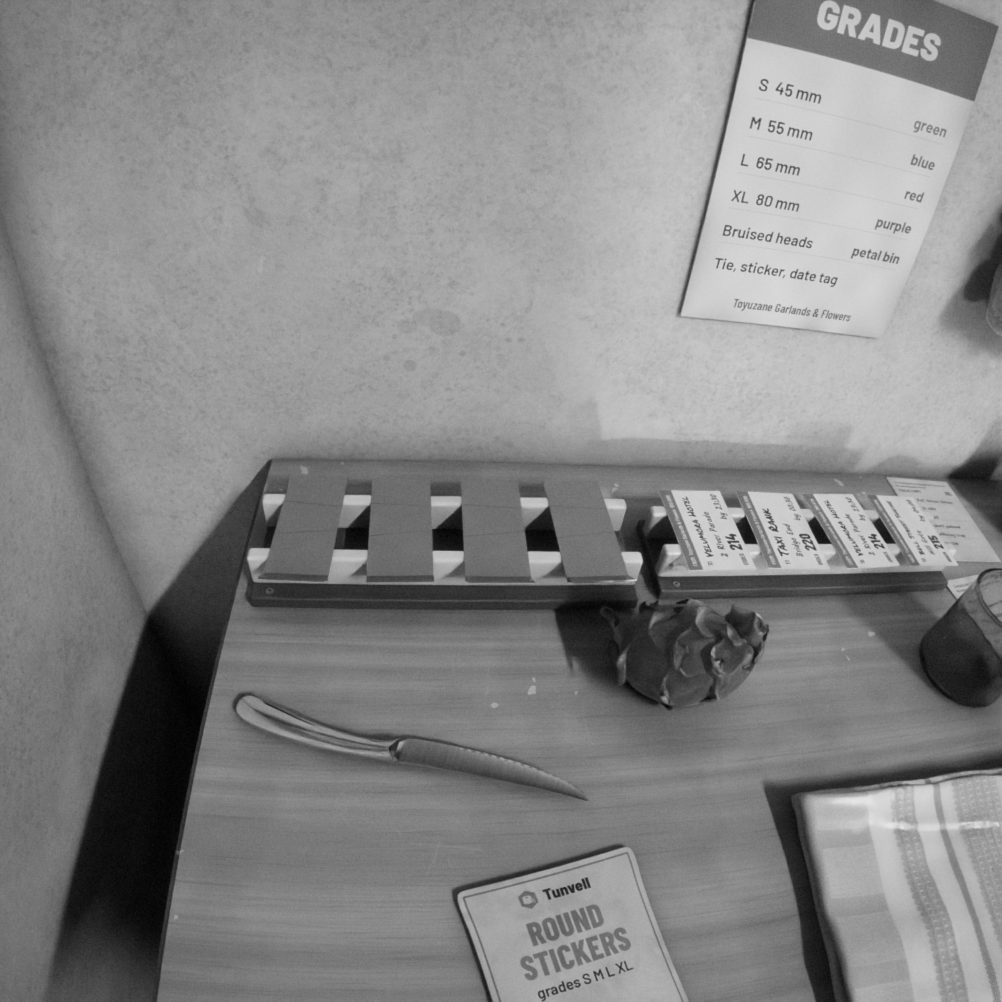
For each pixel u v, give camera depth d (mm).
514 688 462
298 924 329
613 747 432
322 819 378
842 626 526
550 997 305
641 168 463
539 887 354
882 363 596
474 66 406
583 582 471
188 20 362
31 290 481
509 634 497
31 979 433
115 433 591
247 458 626
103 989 552
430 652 478
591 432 635
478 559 493
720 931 342
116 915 614
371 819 381
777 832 390
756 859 376
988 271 526
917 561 530
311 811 380
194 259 484
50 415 542
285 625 483
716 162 461
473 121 433
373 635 485
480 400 602
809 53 397
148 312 511
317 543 491
